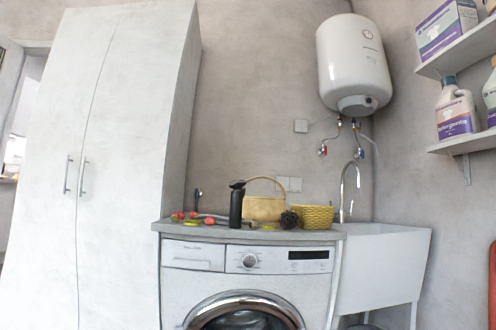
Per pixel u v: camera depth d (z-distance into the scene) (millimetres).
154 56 931
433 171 874
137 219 832
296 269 732
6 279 737
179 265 684
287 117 1423
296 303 718
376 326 1009
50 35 1402
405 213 1055
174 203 1073
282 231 727
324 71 1179
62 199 812
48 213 796
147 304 783
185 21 968
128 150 866
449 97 663
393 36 1140
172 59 934
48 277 753
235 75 1440
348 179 1396
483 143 565
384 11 1194
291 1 1577
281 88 1449
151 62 926
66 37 920
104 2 1476
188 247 719
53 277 756
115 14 956
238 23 1504
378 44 1056
